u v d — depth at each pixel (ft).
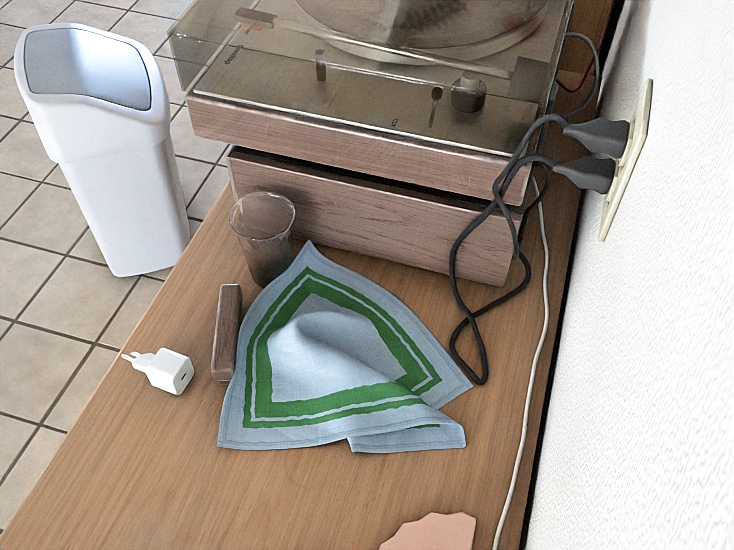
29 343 5.003
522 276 2.598
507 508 2.040
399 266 2.631
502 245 2.344
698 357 0.813
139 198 4.754
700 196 0.989
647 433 0.957
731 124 0.925
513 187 2.134
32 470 4.409
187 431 2.210
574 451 1.536
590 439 1.376
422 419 2.177
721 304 0.778
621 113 2.286
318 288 2.562
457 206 2.280
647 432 0.958
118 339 5.020
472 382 2.316
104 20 7.617
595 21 3.563
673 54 1.543
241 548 1.984
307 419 2.228
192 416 2.243
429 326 2.458
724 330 0.747
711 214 0.909
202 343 2.417
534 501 2.043
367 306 2.507
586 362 1.679
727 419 0.676
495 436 2.194
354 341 2.393
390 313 2.489
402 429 2.203
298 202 2.500
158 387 2.286
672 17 1.702
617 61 2.961
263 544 1.990
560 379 2.131
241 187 2.535
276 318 2.478
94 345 4.994
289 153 2.323
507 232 2.290
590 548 1.142
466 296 2.541
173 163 4.884
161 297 2.543
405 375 2.329
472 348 2.400
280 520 2.032
